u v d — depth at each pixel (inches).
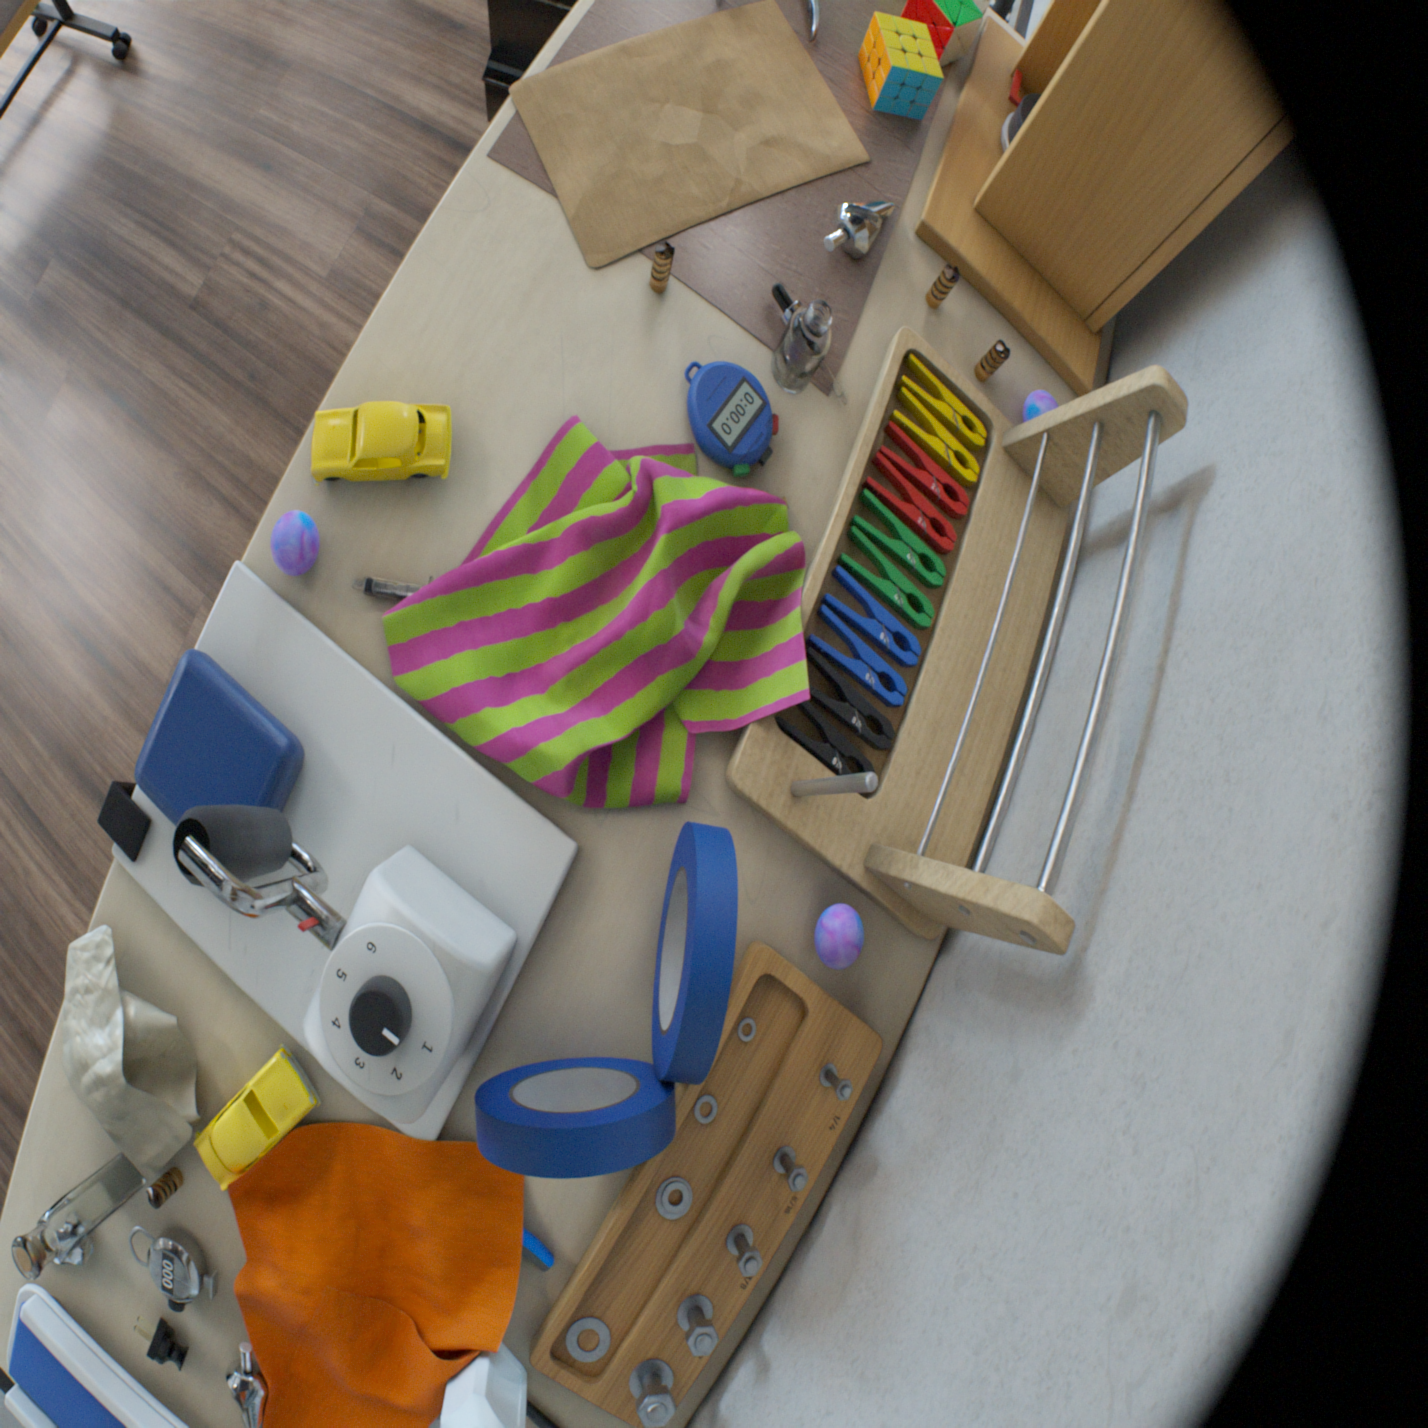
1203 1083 8.88
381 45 59.76
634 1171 19.94
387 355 22.28
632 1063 19.64
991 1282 11.93
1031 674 21.47
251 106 59.32
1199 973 10.11
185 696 19.44
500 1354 19.20
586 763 21.02
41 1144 20.12
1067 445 18.69
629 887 20.98
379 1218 20.05
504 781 21.22
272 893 14.29
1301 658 9.54
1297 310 11.14
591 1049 20.60
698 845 17.32
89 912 53.22
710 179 22.75
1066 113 16.26
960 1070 17.04
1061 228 19.65
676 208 22.61
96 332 57.44
